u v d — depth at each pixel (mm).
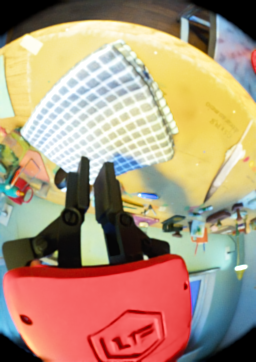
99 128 117
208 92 103
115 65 55
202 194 305
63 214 60
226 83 80
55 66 94
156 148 132
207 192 290
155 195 335
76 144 132
